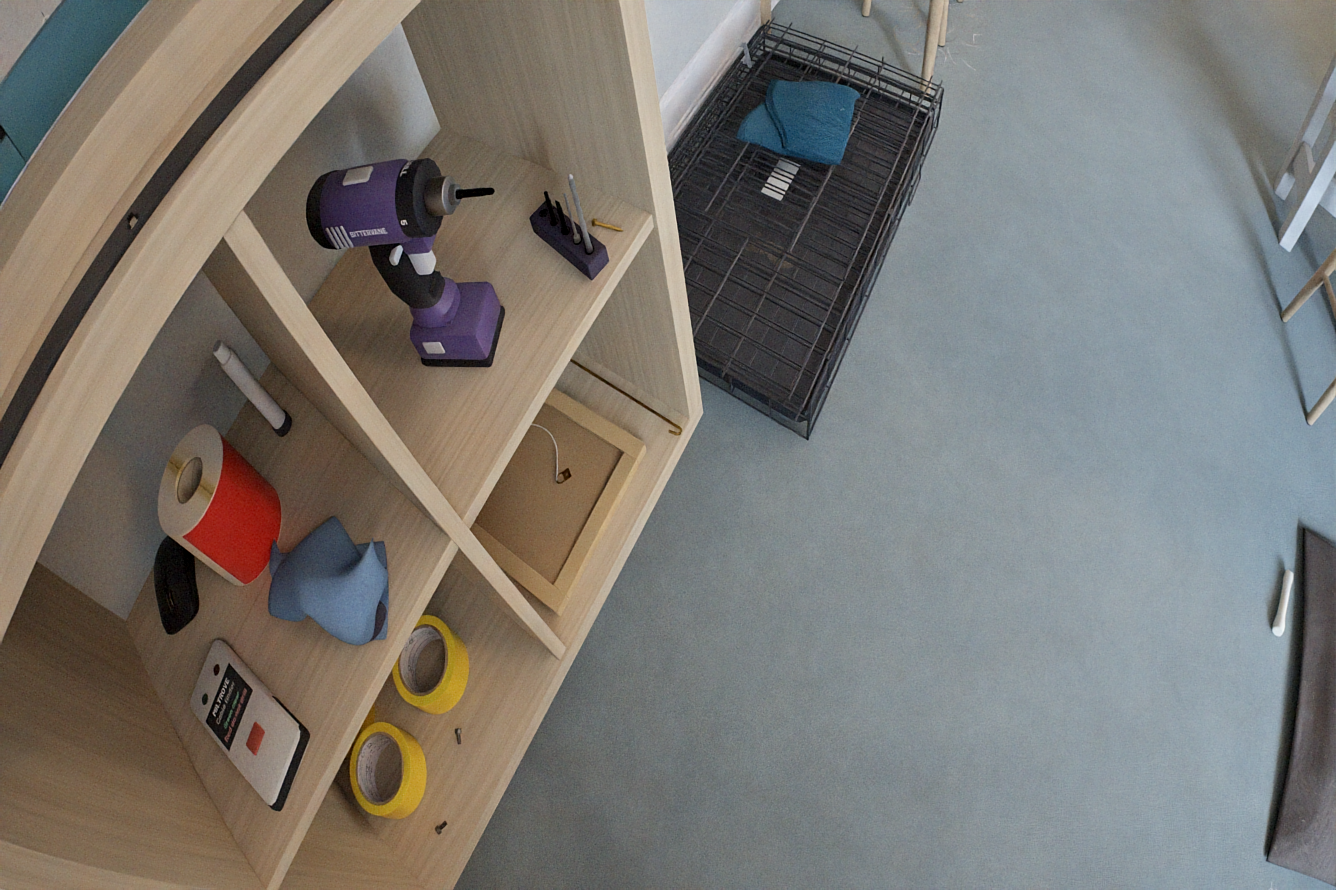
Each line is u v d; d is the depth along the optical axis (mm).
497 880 879
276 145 294
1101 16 1536
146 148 275
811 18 1607
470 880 882
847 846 843
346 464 623
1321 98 957
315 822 660
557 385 1057
